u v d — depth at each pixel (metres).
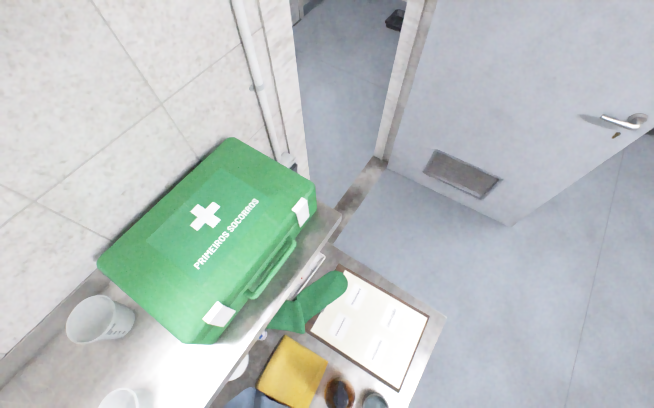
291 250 0.434
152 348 0.410
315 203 0.480
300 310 0.840
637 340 1.639
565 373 1.563
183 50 0.371
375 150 2.187
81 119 0.311
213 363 0.401
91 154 0.338
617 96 1.072
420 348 0.819
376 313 0.860
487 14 1.093
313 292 0.889
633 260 1.859
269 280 0.414
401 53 1.463
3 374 0.379
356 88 2.614
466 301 1.740
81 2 0.264
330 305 0.871
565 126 1.255
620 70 1.010
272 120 0.619
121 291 0.447
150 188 0.435
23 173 0.292
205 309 0.354
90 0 0.269
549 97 1.200
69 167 0.325
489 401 1.504
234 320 0.427
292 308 0.845
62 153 0.312
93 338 0.416
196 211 0.417
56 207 0.335
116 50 0.307
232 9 0.401
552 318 1.695
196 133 0.458
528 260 1.860
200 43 0.386
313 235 0.491
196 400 0.381
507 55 1.163
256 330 0.421
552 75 1.133
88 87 0.302
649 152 2.271
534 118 1.300
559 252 1.885
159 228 0.405
